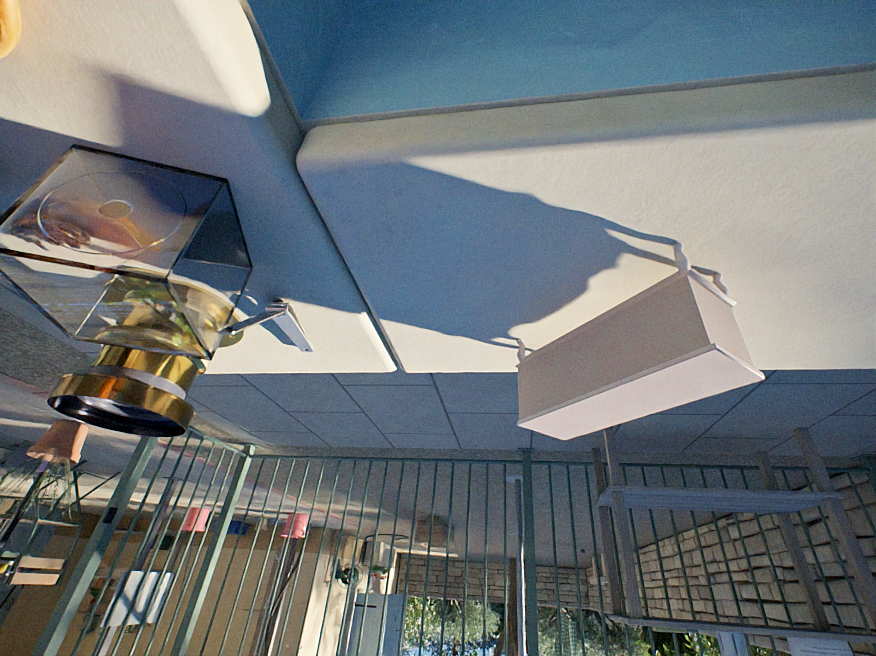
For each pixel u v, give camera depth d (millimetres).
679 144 191
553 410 278
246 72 184
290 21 223
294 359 401
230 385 1765
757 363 357
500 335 342
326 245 266
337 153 211
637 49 228
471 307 311
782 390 1504
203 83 180
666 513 3687
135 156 214
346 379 1642
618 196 218
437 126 210
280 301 315
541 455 2382
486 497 2190
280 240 261
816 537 2509
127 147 209
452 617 19399
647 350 232
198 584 2117
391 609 8205
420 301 308
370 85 246
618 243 246
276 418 2093
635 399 253
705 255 251
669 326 226
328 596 2026
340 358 394
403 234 250
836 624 2435
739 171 201
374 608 7125
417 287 294
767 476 2015
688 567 4416
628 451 2220
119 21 161
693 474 2538
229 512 2319
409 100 230
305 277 291
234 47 176
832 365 352
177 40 166
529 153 200
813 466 1698
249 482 3552
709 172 203
